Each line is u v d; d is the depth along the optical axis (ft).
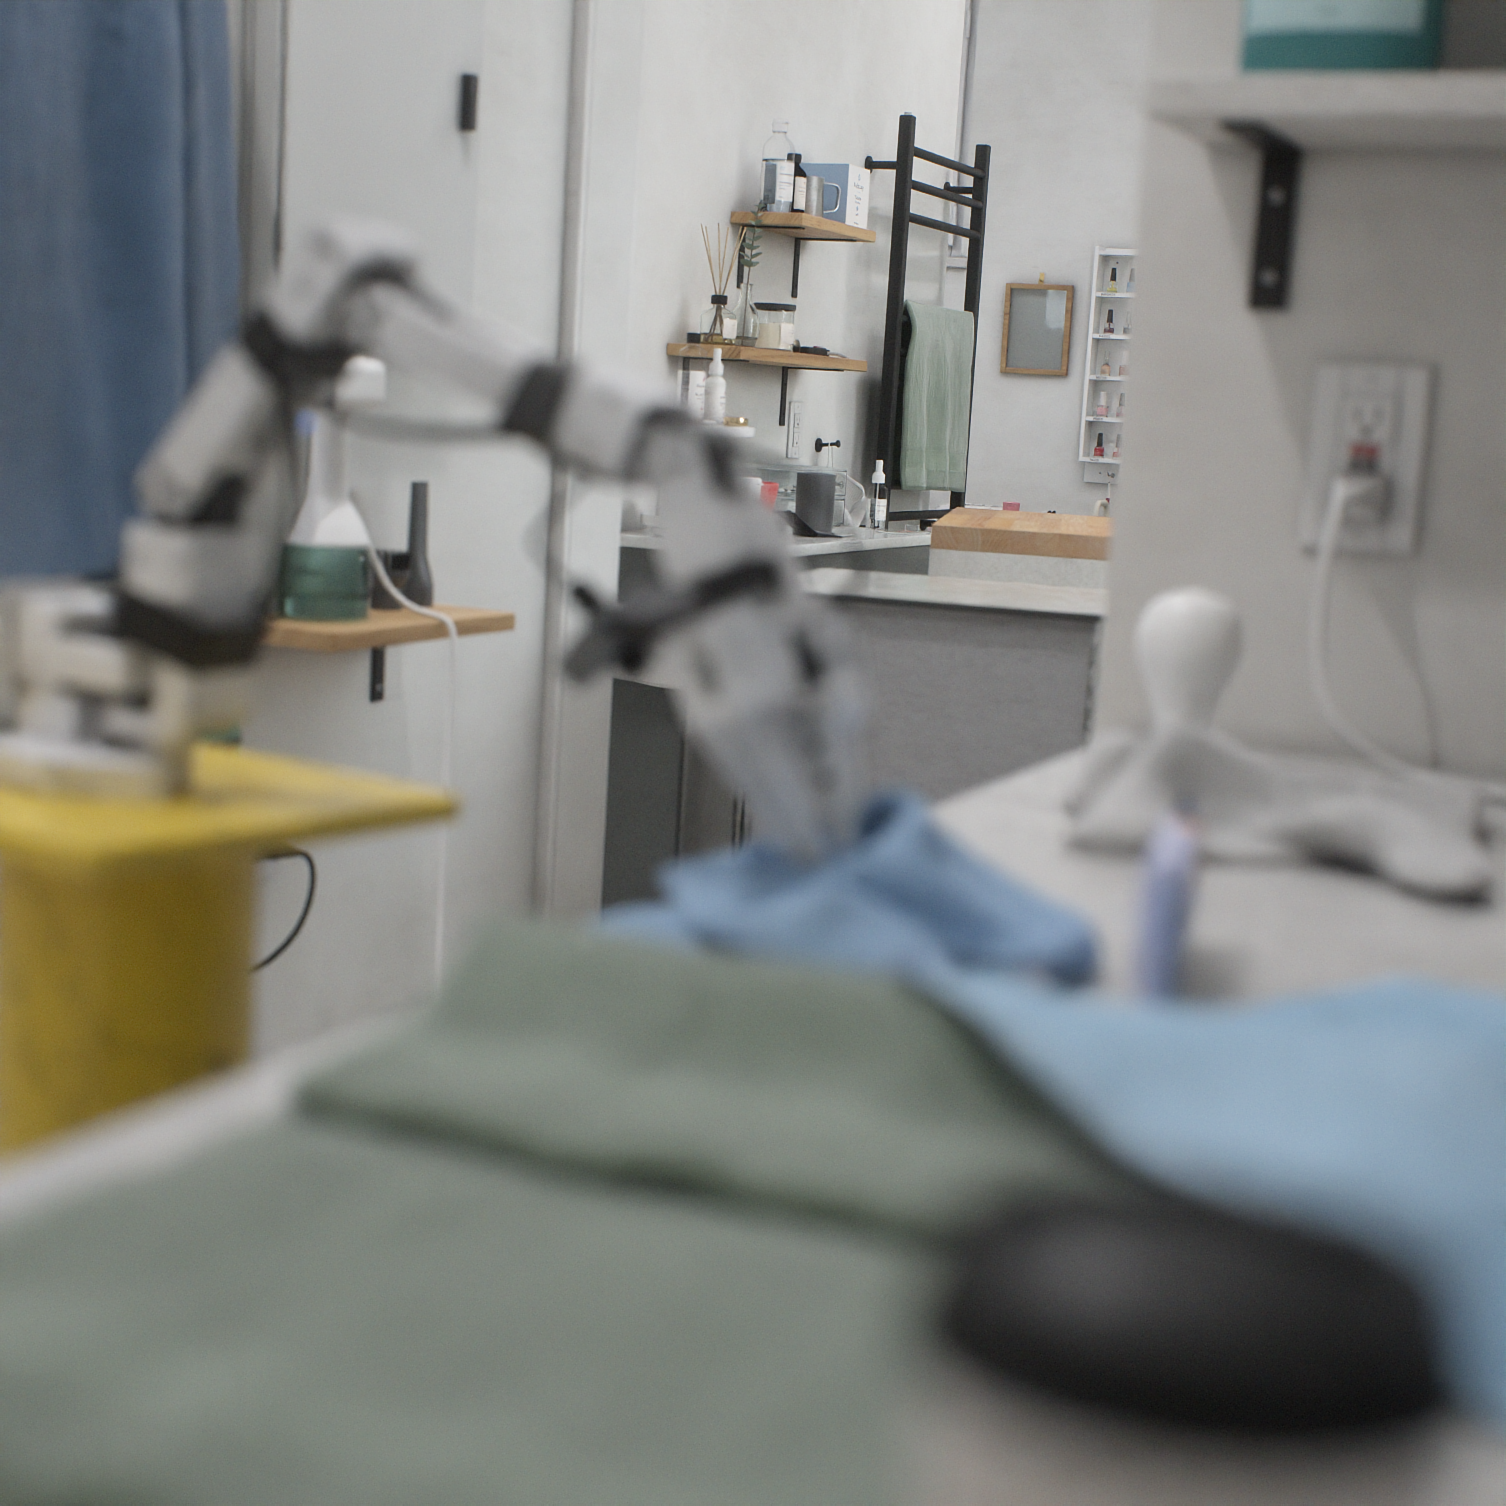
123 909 3.052
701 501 2.762
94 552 6.237
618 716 13.364
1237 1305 0.809
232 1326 1.548
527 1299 1.628
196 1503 1.297
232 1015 3.183
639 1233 1.766
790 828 2.797
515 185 8.836
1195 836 2.779
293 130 7.255
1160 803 3.597
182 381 6.365
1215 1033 1.990
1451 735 4.718
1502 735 4.676
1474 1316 1.652
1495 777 4.675
